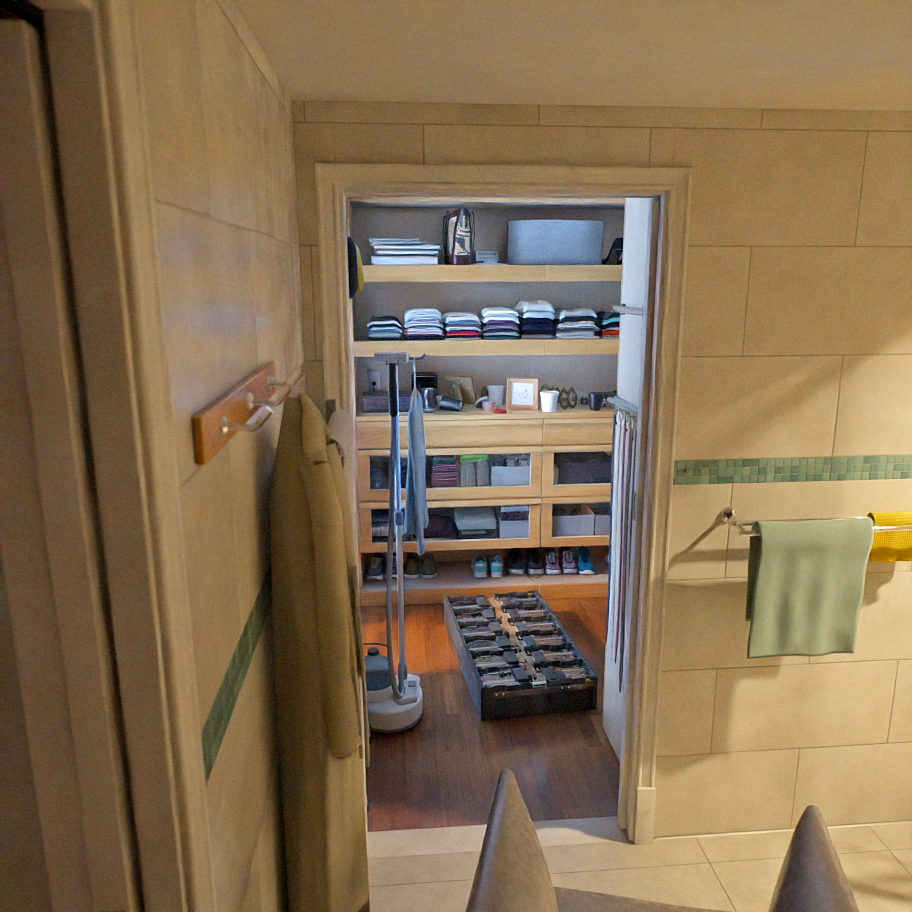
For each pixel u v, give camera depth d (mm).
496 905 1398
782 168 2120
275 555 1398
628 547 2812
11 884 988
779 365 2248
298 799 1461
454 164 2041
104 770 772
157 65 813
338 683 1379
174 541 791
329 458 1508
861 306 2229
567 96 1933
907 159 2145
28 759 942
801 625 2280
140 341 711
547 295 4533
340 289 2078
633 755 2504
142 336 712
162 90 829
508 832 1586
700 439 2278
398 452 3090
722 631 2429
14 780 956
